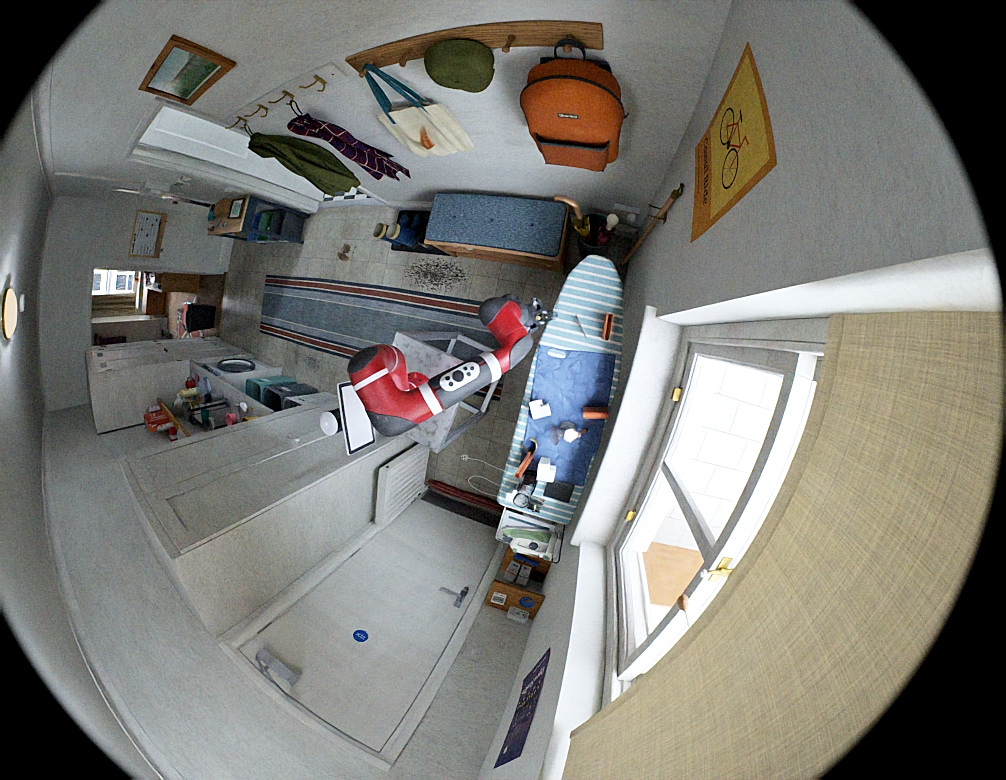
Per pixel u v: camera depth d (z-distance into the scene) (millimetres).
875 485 91
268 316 3093
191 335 3978
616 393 1428
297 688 717
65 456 965
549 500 1354
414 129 986
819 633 79
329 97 822
